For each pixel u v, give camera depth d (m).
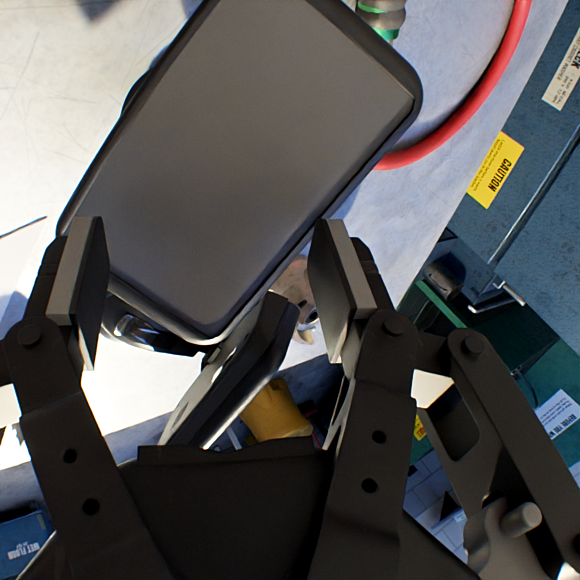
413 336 0.096
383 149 0.139
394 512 0.063
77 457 0.062
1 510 2.159
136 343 0.269
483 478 0.086
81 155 0.192
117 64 0.170
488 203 1.503
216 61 0.126
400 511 0.063
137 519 0.057
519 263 1.445
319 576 0.053
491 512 0.077
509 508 0.078
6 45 0.138
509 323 2.049
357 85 0.131
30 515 2.186
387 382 0.086
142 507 0.064
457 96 0.309
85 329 0.096
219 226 0.149
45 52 0.149
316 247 0.128
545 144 1.273
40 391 0.073
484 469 0.085
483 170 1.486
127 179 0.140
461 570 0.063
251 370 0.220
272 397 2.675
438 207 0.419
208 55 0.125
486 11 0.257
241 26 0.122
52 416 0.066
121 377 0.335
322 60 0.127
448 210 0.435
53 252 0.105
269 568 0.060
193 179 0.141
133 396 0.364
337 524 0.059
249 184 0.143
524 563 0.070
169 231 0.149
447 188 0.402
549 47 1.163
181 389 0.400
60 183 0.195
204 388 0.250
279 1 0.119
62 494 0.057
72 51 0.155
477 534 0.076
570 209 1.249
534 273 1.405
